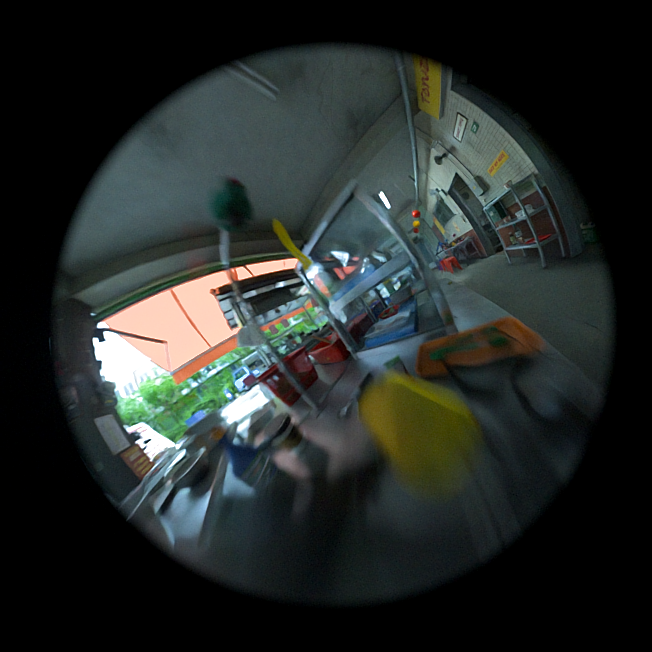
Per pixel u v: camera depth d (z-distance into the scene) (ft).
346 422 0.786
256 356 26.907
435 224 11.036
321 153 2.804
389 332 1.445
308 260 0.626
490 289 2.920
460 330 0.776
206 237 3.488
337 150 2.829
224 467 0.535
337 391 1.296
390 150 3.123
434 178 4.280
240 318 5.021
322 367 2.454
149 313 2.397
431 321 1.164
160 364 3.484
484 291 3.193
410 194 8.423
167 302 3.137
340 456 0.521
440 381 0.582
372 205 0.723
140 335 2.136
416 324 1.203
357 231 12.648
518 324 0.297
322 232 1.148
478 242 5.114
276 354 1.112
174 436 10.172
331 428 0.799
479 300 0.810
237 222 0.430
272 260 7.178
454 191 4.021
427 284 0.805
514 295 1.686
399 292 2.264
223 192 0.290
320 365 2.672
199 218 2.571
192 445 0.627
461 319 0.862
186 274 3.437
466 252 7.992
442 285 2.012
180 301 3.783
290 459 0.624
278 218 5.746
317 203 5.986
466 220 4.849
